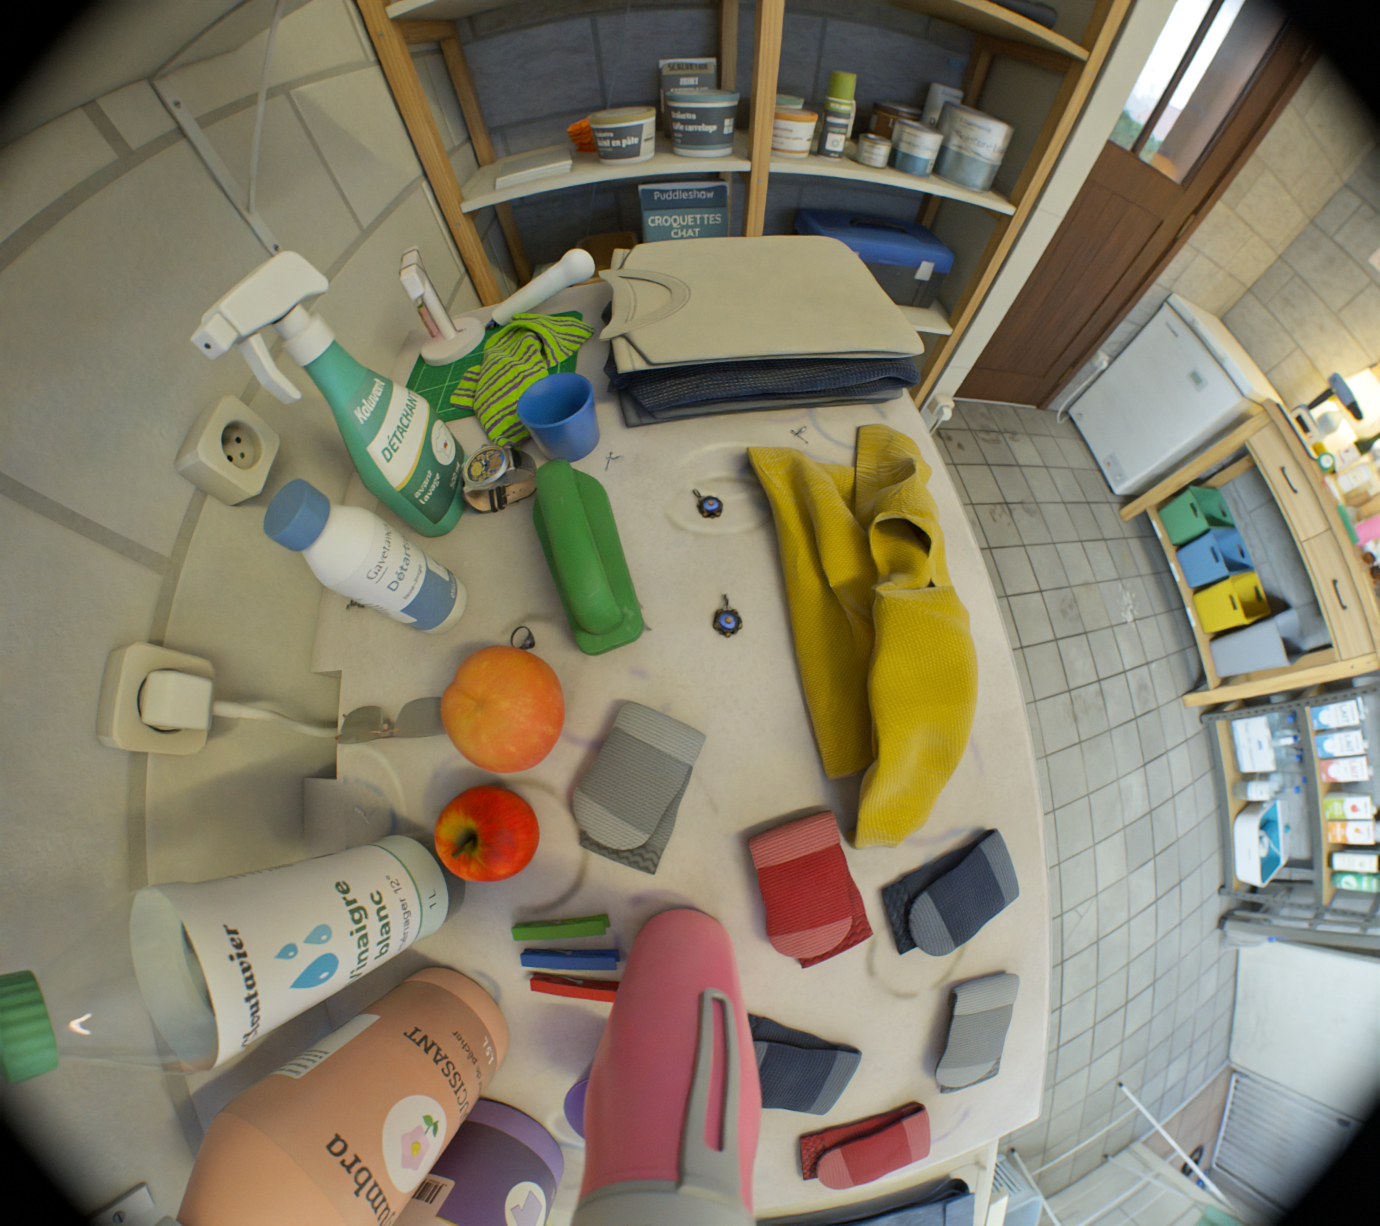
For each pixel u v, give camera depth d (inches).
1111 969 29.22
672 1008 4.85
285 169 6.92
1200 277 24.47
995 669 10.87
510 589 12.25
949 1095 6.43
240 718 8.33
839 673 10.39
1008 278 25.04
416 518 11.60
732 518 12.76
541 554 12.59
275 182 6.78
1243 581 35.11
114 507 4.58
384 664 11.58
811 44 15.54
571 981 8.38
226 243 5.99
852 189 28.94
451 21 10.52
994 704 10.53
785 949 8.26
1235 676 35.22
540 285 15.01
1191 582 40.08
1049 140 12.79
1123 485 50.17
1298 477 18.71
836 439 13.75
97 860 3.03
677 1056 3.78
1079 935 32.16
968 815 9.55
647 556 12.43
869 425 13.61
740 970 8.58
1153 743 39.44
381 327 15.48
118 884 3.32
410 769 10.50
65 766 2.91
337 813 9.98
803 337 11.72
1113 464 51.32
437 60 12.73
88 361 3.10
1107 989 28.18
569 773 10.46
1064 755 40.69
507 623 11.89
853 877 9.27
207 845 6.12
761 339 11.76
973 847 9.04
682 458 13.59
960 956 8.15
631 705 10.43
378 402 8.69
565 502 9.34
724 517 12.78
